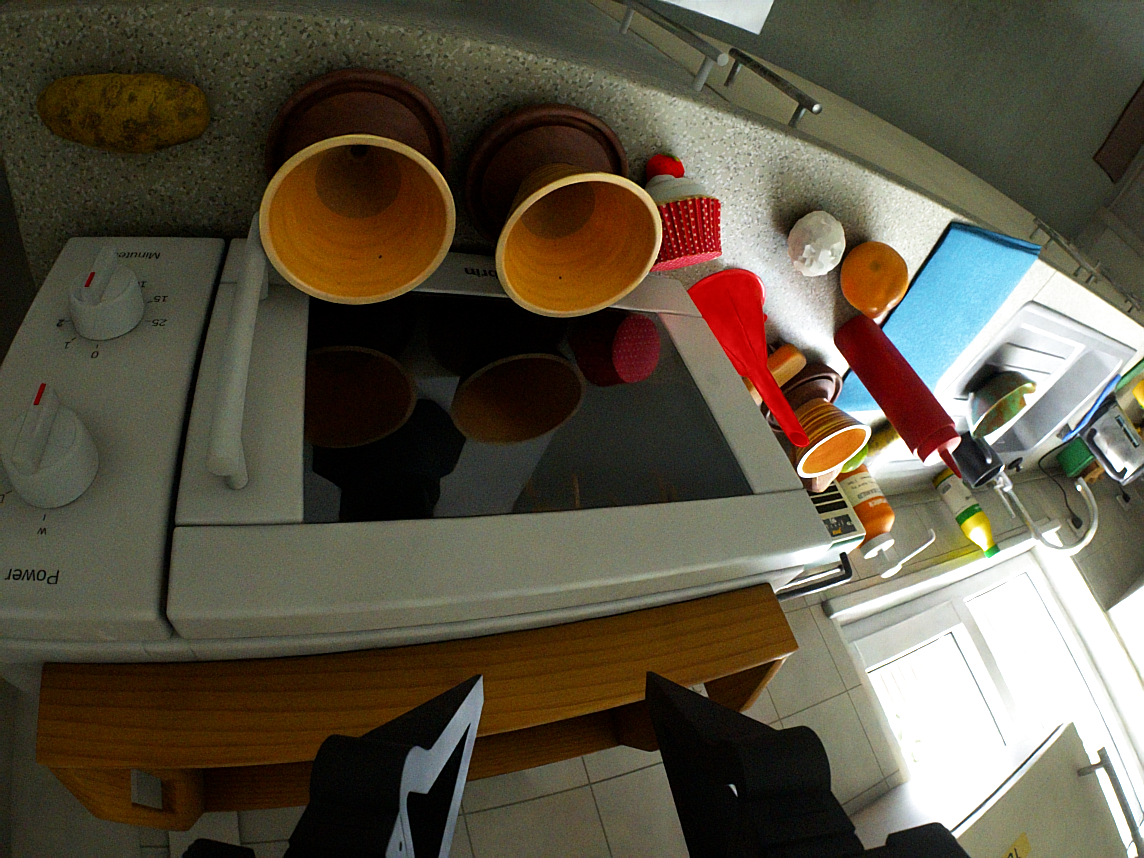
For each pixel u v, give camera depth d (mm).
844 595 871
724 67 703
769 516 307
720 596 305
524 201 273
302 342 282
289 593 198
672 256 364
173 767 177
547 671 251
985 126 1480
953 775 553
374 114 278
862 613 951
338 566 212
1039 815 371
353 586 209
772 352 595
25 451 158
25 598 154
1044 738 465
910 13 1137
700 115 358
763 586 317
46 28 192
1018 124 1493
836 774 666
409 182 287
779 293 524
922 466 1059
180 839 399
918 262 540
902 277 459
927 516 1125
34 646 166
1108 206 1968
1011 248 549
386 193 307
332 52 267
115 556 179
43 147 239
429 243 287
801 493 329
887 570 818
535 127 316
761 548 289
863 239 493
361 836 87
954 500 1074
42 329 227
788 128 405
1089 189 1840
